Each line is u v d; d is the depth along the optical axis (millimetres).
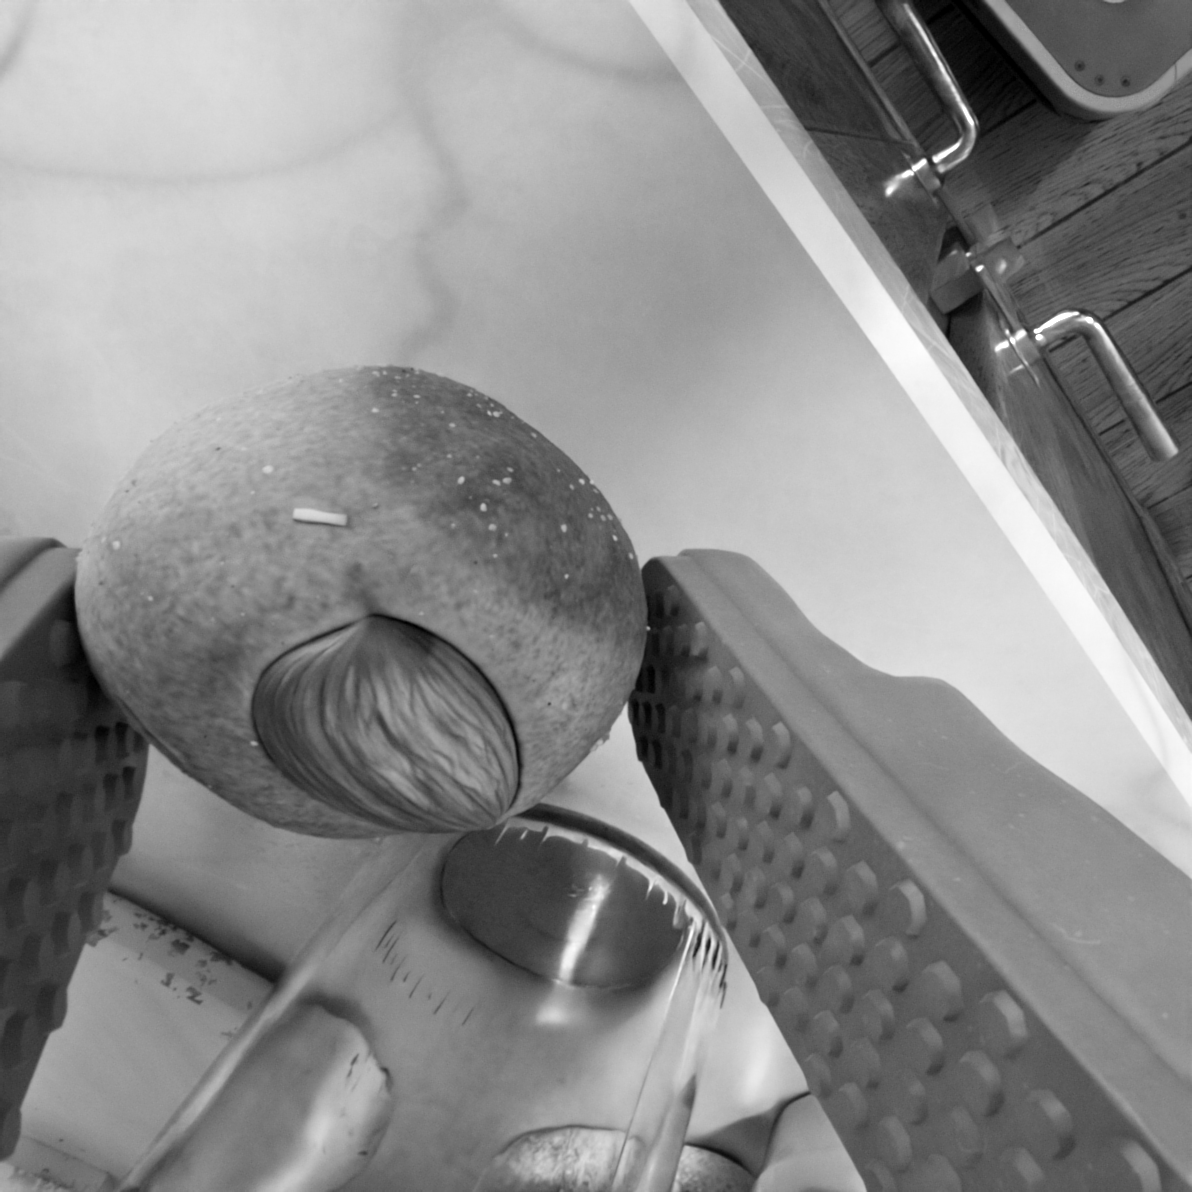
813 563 128
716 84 96
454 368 112
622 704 67
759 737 56
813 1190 183
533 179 100
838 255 107
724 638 63
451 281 106
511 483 54
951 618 133
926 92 868
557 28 91
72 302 107
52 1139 215
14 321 108
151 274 105
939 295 459
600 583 61
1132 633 163
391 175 99
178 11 88
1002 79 860
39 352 111
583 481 65
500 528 52
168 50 91
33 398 114
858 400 115
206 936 187
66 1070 190
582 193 101
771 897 54
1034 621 133
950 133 890
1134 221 935
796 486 122
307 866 170
